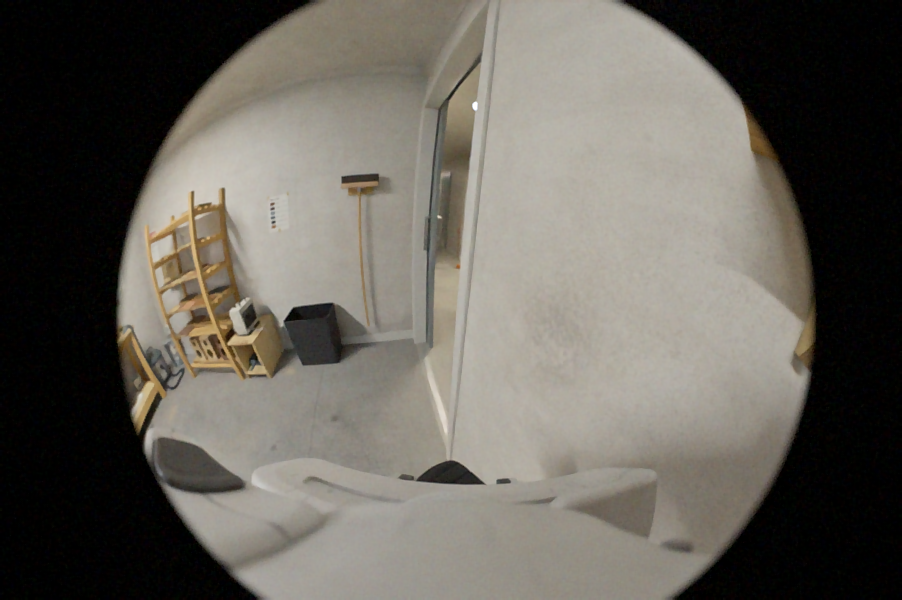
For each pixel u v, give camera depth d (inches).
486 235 16.80
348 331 73.88
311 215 50.15
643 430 5.35
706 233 3.02
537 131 8.78
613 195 6.00
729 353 2.61
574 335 9.12
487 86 11.36
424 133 46.33
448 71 23.54
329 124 37.20
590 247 7.68
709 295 3.28
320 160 42.58
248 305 45.88
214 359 41.86
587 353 8.39
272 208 42.83
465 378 25.45
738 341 2.33
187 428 18.23
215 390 36.97
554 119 7.34
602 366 7.58
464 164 160.75
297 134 34.29
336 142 41.55
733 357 2.46
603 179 6.19
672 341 4.62
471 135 105.98
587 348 8.38
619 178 5.49
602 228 6.90
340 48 15.95
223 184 28.21
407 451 43.86
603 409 7.39
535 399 12.27
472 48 15.73
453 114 74.36
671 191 3.75
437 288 131.05
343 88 31.37
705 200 2.71
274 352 57.62
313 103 30.35
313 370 60.71
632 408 6.00
